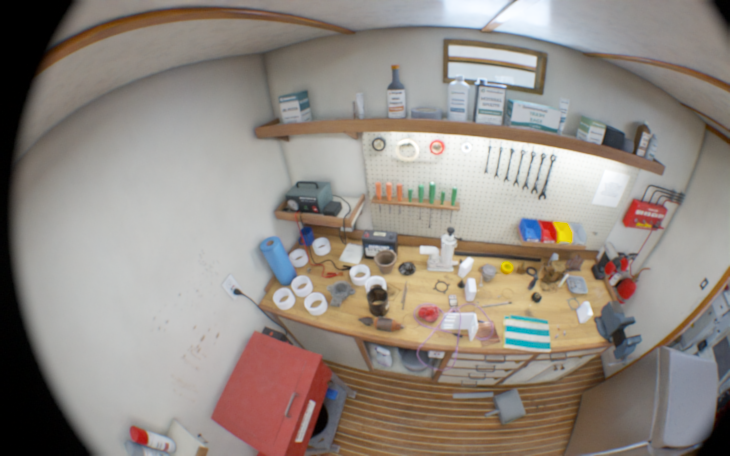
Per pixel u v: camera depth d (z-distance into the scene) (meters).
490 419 1.114
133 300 0.368
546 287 1.022
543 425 0.968
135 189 0.392
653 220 0.799
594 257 1.109
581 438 0.678
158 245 0.488
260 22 0.363
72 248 0.166
